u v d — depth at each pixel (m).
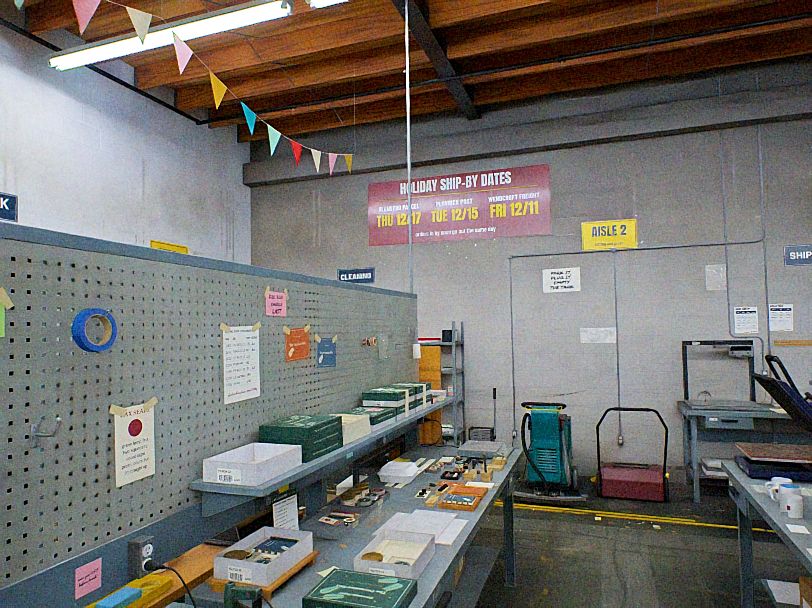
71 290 1.406
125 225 5.910
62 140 5.243
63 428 1.373
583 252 6.415
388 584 1.696
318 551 1.970
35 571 1.294
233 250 7.643
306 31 5.337
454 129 7.029
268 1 4.043
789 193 5.753
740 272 5.878
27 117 4.926
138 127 6.121
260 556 1.868
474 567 3.410
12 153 4.789
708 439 5.900
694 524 4.735
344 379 2.872
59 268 1.376
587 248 6.419
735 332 5.872
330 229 7.584
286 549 1.902
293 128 7.478
